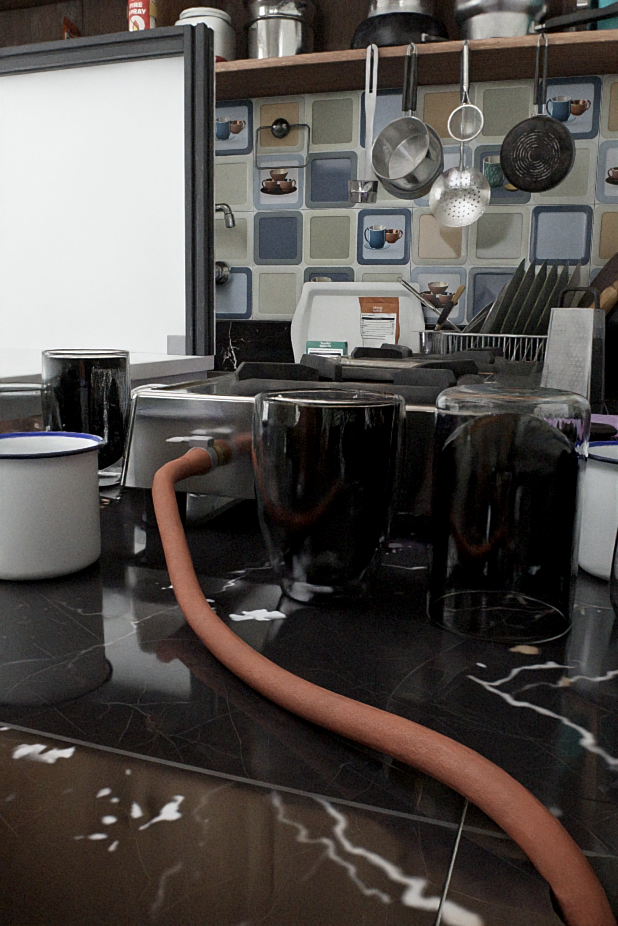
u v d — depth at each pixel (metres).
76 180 1.479
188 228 1.378
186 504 0.604
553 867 0.219
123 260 1.475
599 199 1.881
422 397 0.549
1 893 0.212
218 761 0.281
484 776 0.238
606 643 0.390
